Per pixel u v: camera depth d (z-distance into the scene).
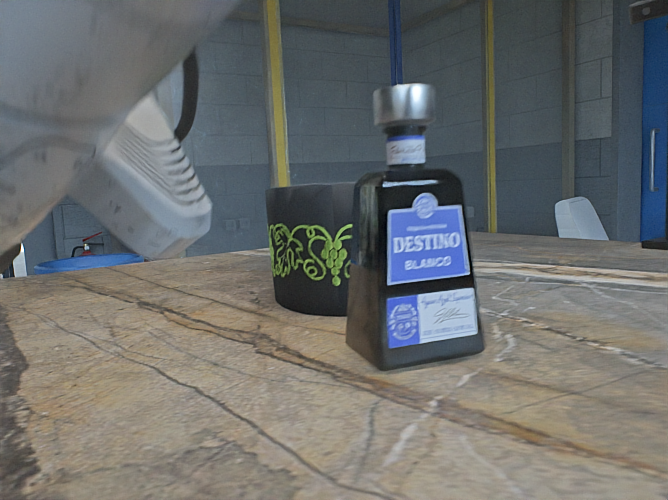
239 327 0.464
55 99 0.086
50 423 0.285
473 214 3.586
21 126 0.088
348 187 0.461
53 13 0.073
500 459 0.225
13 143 0.091
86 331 0.479
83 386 0.339
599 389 0.291
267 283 0.674
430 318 0.338
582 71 2.793
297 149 3.806
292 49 3.723
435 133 3.829
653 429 0.243
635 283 0.557
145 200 0.149
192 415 0.286
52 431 0.275
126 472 0.230
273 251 0.532
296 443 0.248
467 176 3.599
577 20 2.786
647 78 2.723
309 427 0.264
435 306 0.339
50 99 0.086
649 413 0.259
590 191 2.827
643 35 2.695
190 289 0.661
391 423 0.264
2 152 0.091
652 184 2.705
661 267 0.639
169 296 0.623
